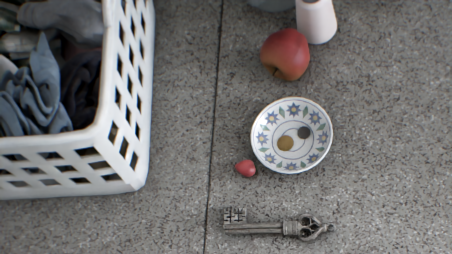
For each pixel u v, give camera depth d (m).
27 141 0.815
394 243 0.979
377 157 1.013
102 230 1.037
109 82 0.823
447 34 1.048
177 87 1.081
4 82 0.967
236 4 1.105
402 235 0.980
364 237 0.986
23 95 0.934
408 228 0.982
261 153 1.020
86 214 1.046
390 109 1.029
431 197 0.989
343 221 0.996
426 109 1.023
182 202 1.032
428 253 0.970
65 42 1.079
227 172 1.036
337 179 1.012
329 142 1.002
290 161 1.020
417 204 0.989
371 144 1.019
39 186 0.995
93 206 1.048
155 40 1.106
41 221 1.052
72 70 0.978
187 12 1.112
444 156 1.002
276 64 1.009
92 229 1.039
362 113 1.033
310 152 1.020
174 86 1.082
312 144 1.023
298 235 0.983
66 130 0.951
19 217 1.058
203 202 1.028
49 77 0.925
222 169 1.038
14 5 1.043
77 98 0.992
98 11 1.003
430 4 1.064
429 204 0.987
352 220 0.994
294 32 1.013
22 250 1.044
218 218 1.019
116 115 0.870
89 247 1.032
